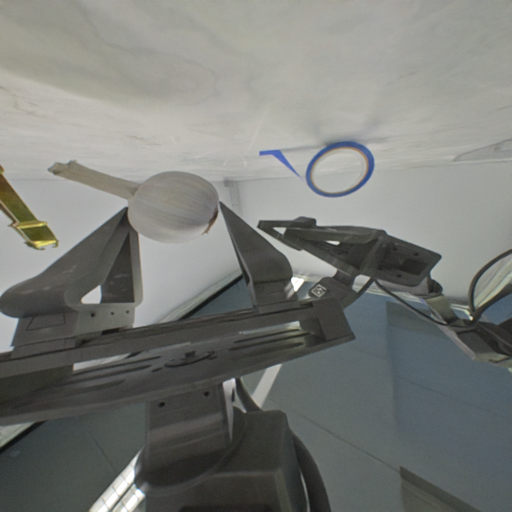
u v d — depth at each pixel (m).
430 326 3.299
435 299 0.261
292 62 0.065
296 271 1.154
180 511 0.050
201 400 0.065
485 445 1.803
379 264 0.148
